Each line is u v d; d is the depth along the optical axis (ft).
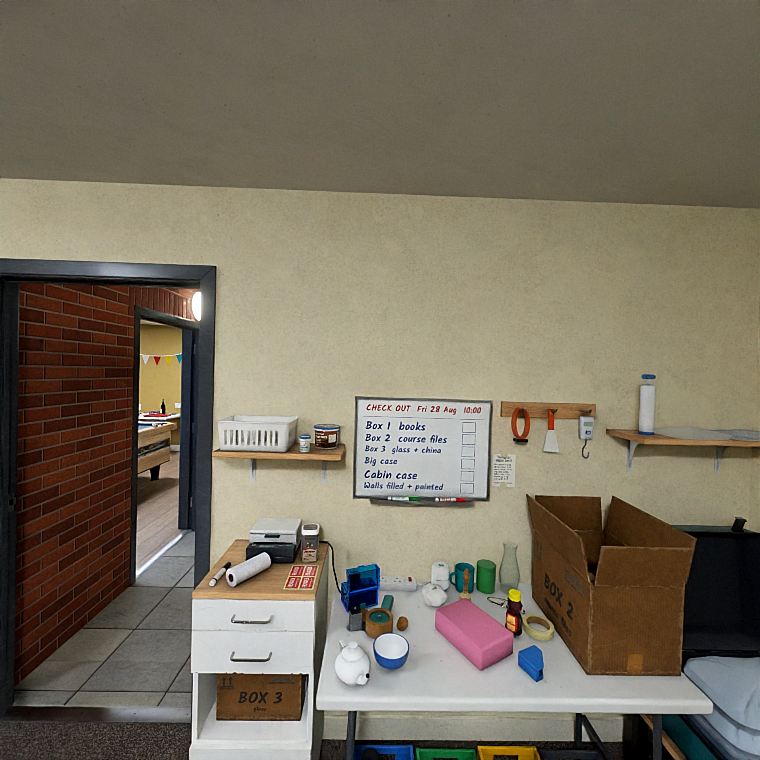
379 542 5.471
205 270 5.299
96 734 5.431
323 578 4.893
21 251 5.288
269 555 4.752
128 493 8.923
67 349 7.022
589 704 3.478
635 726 4.785
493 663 3.850
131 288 8.813
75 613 7.404
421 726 5.486
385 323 5.416
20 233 5.283
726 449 5.557
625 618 3.772
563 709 3.471
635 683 3.693
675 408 5.530
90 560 7.762
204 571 5.374
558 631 4.361
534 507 4.838
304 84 3.368
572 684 3.658
